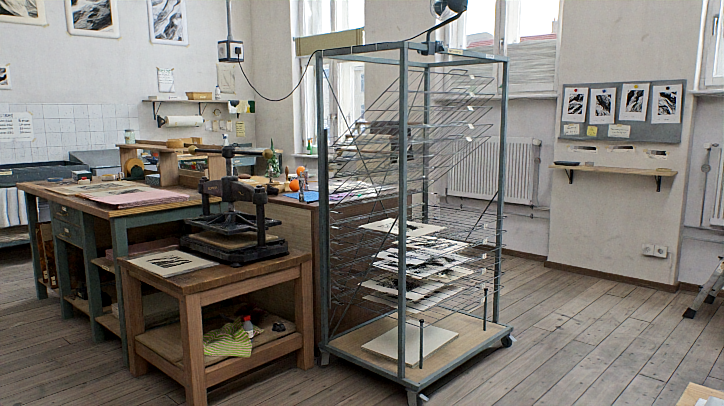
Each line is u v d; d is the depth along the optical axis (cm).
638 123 404.7
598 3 413.8
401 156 230.4
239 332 264.7
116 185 356.9
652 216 408.0
